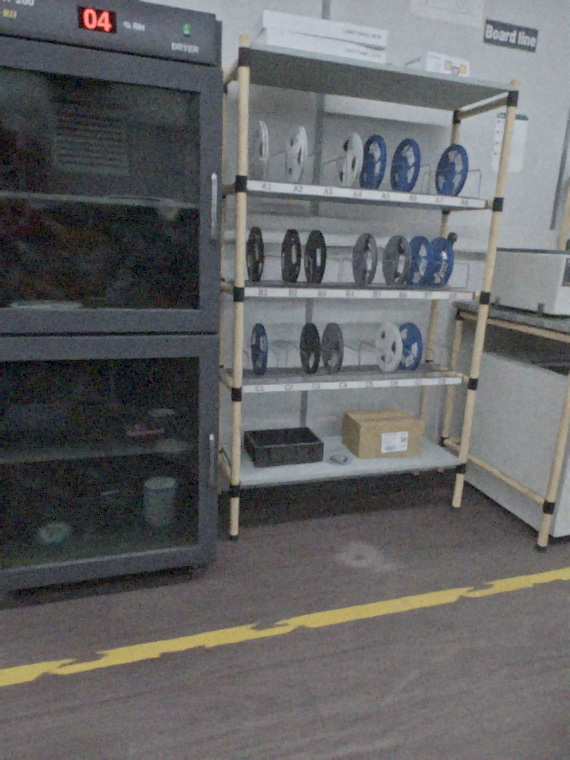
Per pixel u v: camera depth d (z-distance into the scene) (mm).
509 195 2168
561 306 1750
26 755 1013
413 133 1978
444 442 2282
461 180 1771
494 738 1096
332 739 1076
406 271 1800
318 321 2056
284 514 1949
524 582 1616
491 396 2083
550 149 2171
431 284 1938
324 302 2043
